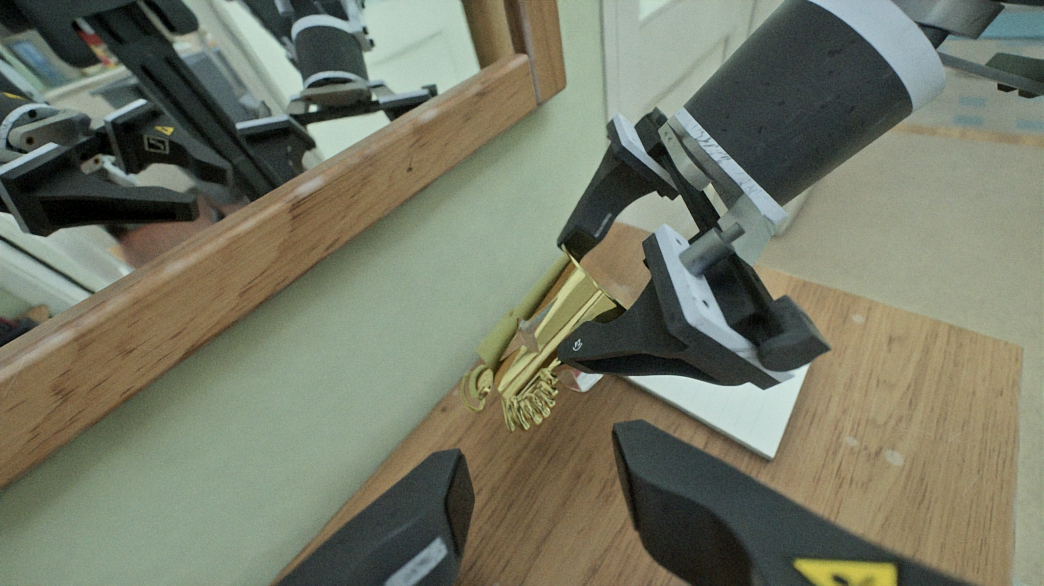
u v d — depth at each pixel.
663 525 0.075
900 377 0.285
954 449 0.248
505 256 0.349
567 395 0.330
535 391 0.181
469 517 0.097
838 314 0.331
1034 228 1.244
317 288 0.221
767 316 0.096
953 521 0.225
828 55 0.103
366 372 0.273
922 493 0.236
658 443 0.087
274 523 0.260
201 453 0.205
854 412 0.275
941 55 0.109
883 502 0.237
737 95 0.118
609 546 0.250
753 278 0.107
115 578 0.195
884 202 1.456
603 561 0.245
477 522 0.276
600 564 0.244
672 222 1.201
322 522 0.295
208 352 0.189
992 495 0.229
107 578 0.192
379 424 0.303
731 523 0.061
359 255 0.234
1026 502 0.795
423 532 0.078
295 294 0.212
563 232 0.227
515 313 0.205
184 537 0.215
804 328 0.086
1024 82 0.107
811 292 0.351
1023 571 0.729
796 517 0.060
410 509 0.081
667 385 0.309
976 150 1.550
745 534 0.059
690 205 0.144
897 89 0.102
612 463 0.284
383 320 0.267
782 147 0.115
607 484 0.275
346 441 0.283
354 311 0.246
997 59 0.120
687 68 0.825
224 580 0.246
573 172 0.385
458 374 0.361
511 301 0.385
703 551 0.070
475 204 0.295
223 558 0.239
